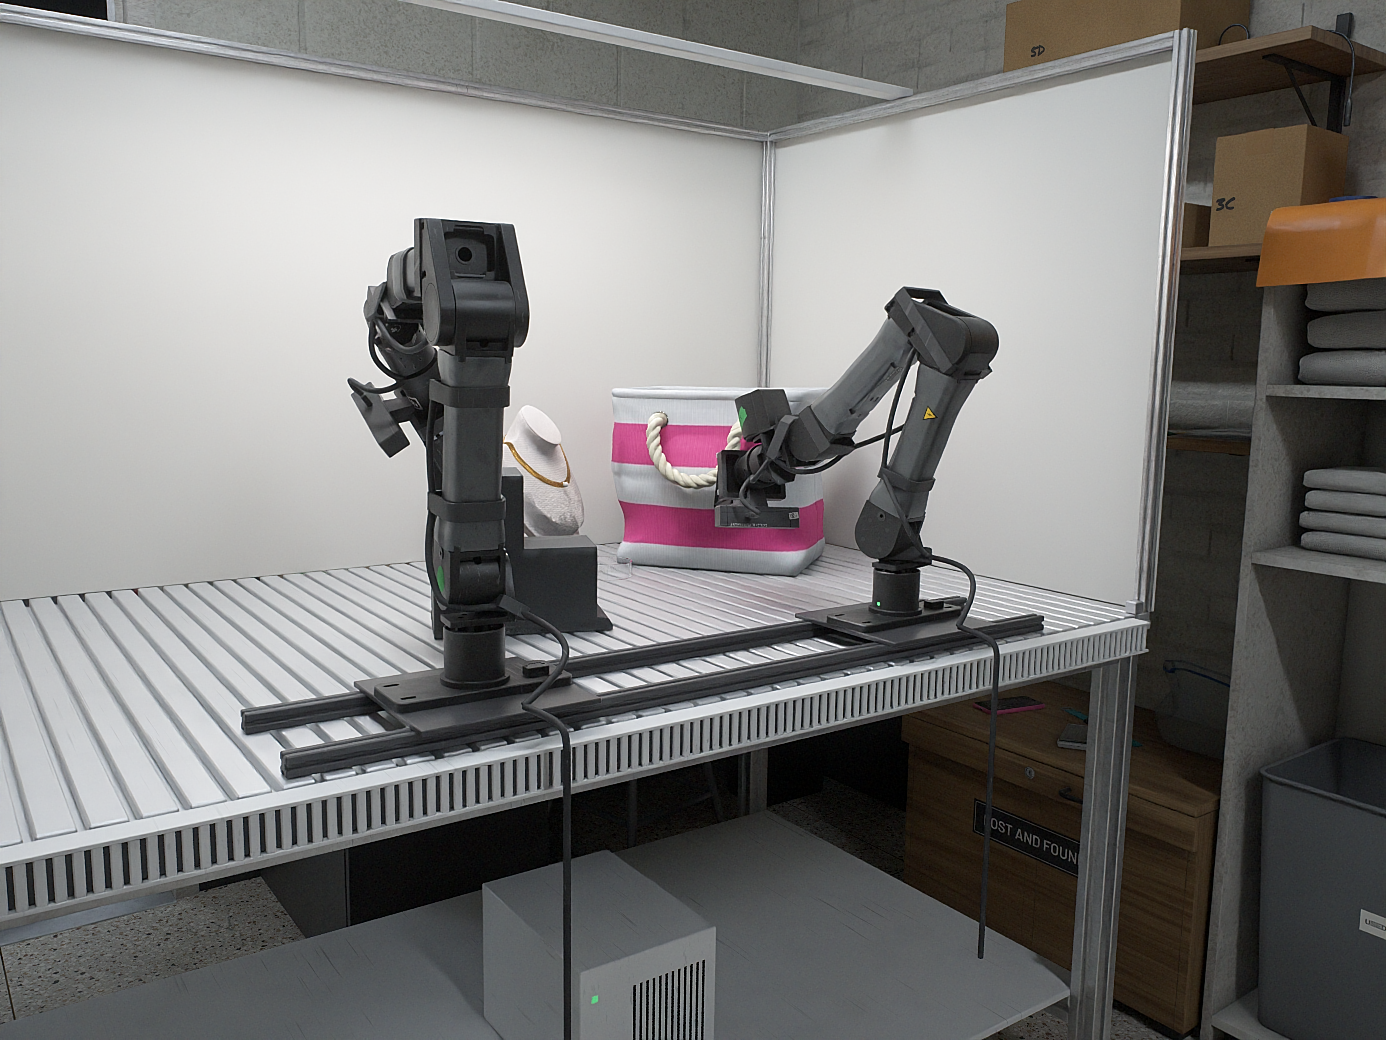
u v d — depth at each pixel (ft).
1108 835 5.533
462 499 3.548
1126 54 5.280
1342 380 5.934
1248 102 7.215
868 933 6.311
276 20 7.865
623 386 7.116
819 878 6.973
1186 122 5.113
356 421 6.156
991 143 6.038
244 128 5.642
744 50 10.238
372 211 6.063
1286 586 6.412
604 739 3.563
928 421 4.541
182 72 5.449
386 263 6.143
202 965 7.297
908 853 8.243
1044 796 7.214
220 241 5.643
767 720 3.972
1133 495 5.486
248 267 5.735
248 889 8.338
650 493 6.327
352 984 5.721
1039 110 5.774
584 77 9.325
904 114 6.535
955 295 6.317
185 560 5.736
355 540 6.237
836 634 4.901
